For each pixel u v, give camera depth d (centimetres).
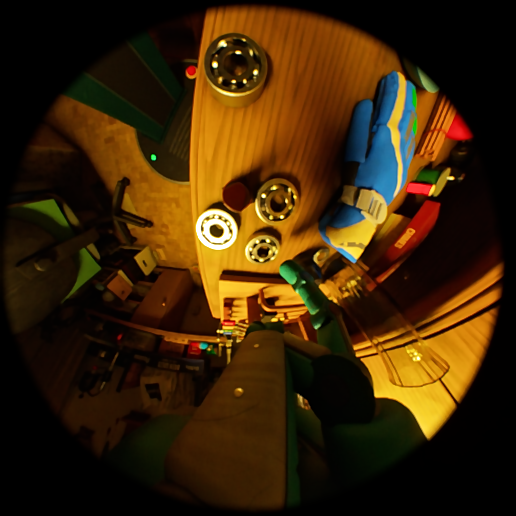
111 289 39.8
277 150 6.5
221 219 9.8
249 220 10.8
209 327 89.3
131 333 37.6
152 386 25.5
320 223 10.0
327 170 7.5
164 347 46.0
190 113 18.1
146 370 31.1
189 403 31.6
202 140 5.4
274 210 9.8
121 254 57.9
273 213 9.2
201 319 93.8
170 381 32.4
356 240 7.7
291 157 6.9
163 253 84.0
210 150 6.0
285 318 17.6
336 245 9.1
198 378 36.8
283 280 17.0
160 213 60.7
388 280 19.4
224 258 13.9
